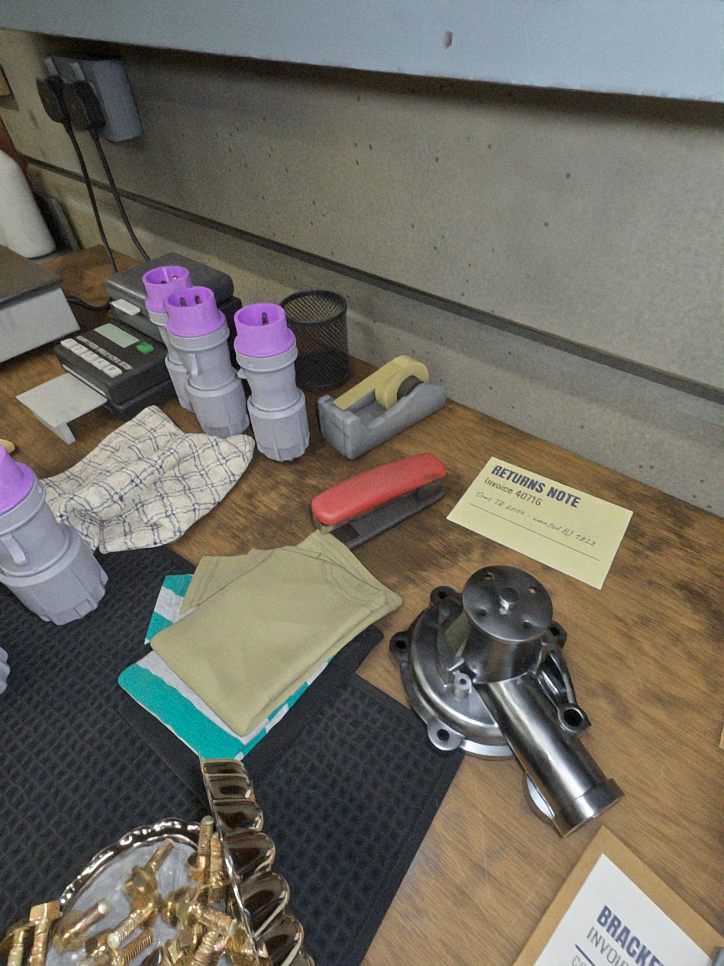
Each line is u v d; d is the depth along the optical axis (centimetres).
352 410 58.6
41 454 58.6
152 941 28.2
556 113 40.8
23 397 60.6
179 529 48.1
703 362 44.0
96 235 104.1
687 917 29.2
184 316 47.9
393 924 29.5
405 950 28.7
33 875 31.3
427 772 34.5
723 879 30.5
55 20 43.1
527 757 31.6
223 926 25.5
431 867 31.2
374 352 70.1
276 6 29.6
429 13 24.7
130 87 71.6
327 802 33.5
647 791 33.7
